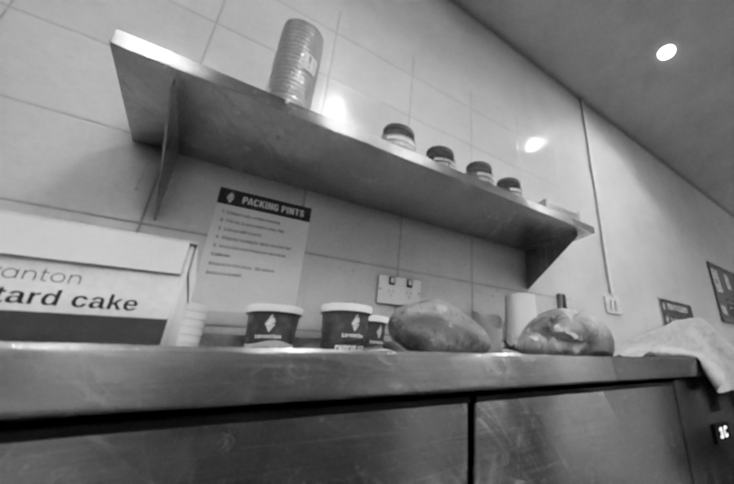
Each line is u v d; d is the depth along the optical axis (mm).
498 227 1256
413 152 868
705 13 1810
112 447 220
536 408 458
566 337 640
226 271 803
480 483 376
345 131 761
